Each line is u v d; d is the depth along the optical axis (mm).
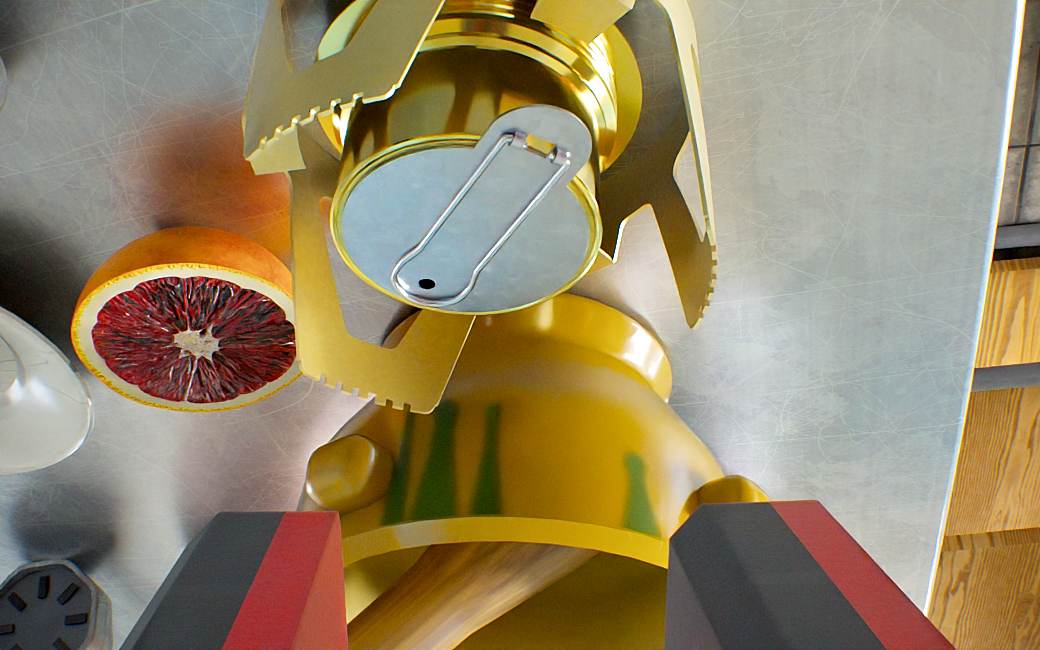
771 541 66
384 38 235
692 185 341
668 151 319
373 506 318
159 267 326
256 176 344
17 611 540
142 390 368
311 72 238
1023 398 1550
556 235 272
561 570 373
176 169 342
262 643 53
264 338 356
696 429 439
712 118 321
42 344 383
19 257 375
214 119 326
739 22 295
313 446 458
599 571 421
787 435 441
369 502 318
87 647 517
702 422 436
